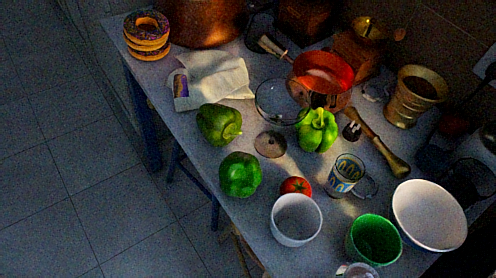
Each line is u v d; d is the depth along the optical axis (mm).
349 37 813
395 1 804
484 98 726
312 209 557
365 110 791
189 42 839
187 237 1321
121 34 863
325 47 881
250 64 845
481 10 658
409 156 722
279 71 841
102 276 1201
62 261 1216
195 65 805
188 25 811
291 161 682
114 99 1702
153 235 1311
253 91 789
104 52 1343
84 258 1231
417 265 578
